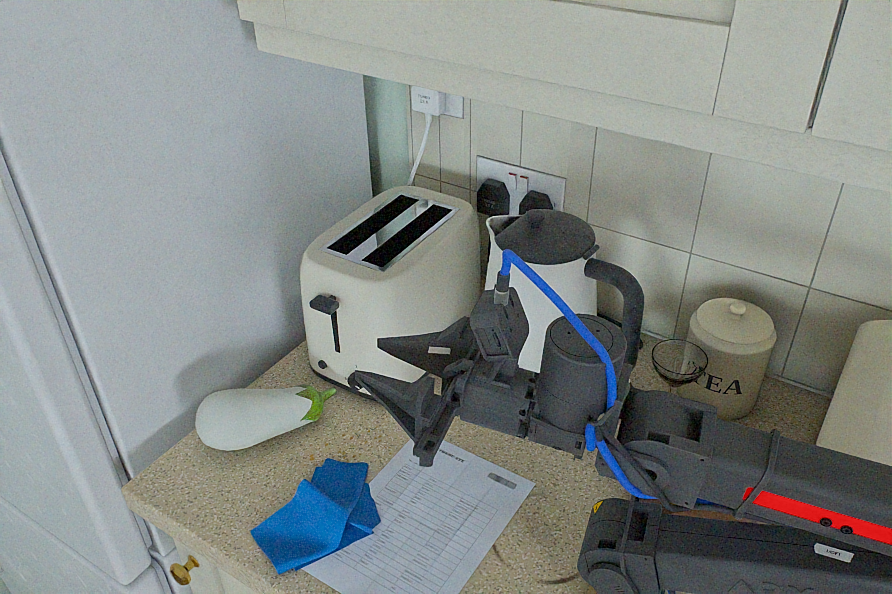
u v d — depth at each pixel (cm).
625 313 91.0
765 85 58.2
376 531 86.4
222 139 95.4
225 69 92.4
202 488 91.9
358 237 104.7
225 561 84.8
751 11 56.1
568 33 64.8
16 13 70.1
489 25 68.5
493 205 115.1
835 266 93.6
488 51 69.9
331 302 94.3
